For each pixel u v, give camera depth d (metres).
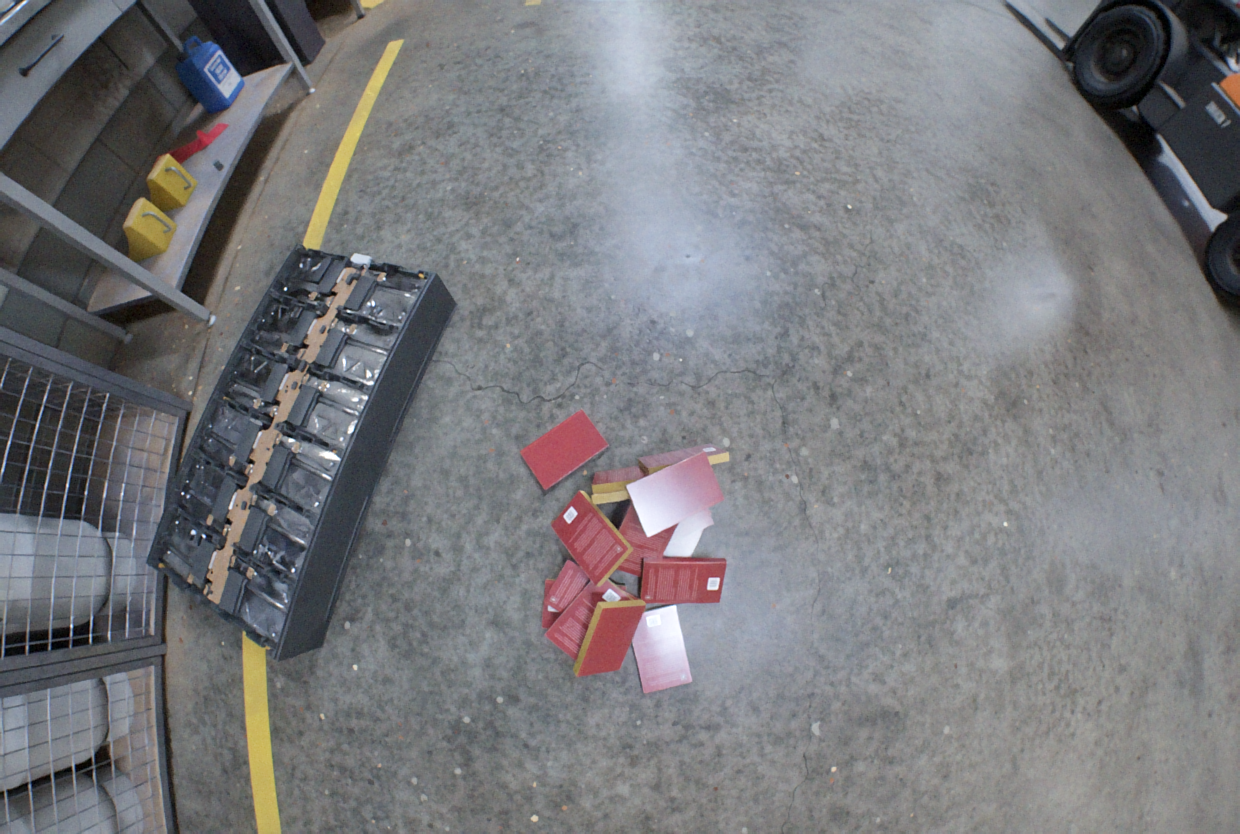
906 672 0.799
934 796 0.695
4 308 0.628
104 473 0.889
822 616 0.846
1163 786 0.611
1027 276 1.163
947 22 1.846
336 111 1.359
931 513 0.914
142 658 0.684
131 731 0.669
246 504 0.760
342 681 0.779
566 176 1.207
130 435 0.930
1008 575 0.860
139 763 0.643
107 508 0.857
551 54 1.446
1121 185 1.442
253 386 0.842
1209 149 1.083
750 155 1.258
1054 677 0.767
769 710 0.784
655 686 0.787
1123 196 1.409
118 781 0.596
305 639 0.735
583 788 0.730
